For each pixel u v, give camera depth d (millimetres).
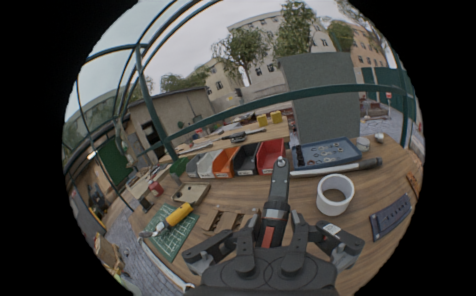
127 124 3050
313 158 408
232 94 6738
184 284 105
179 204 439
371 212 119
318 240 66
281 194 143
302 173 341
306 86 638
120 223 1319
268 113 4374
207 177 570
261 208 312
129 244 784
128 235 995
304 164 393
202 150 1039
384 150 211
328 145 433
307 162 396
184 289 87
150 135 6063
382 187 136
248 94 6466
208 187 480
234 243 88
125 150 1319
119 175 1445
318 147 449
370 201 144
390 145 193
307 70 574
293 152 500
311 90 376
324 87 346
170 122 4489
